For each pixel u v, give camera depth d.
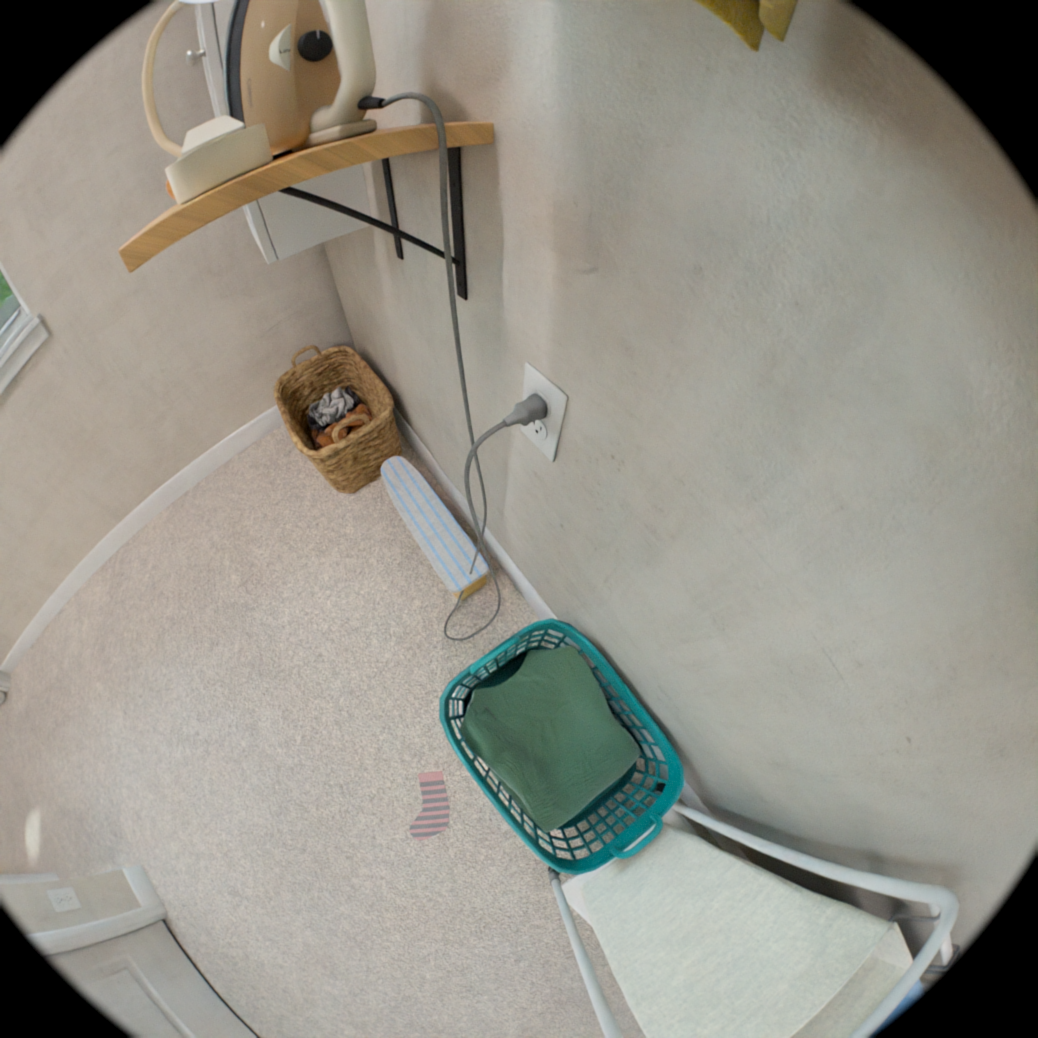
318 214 0.409
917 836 0.103
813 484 0.171
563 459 0.431
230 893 0.489
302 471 1.128
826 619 0.198
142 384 0.718
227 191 0.126
